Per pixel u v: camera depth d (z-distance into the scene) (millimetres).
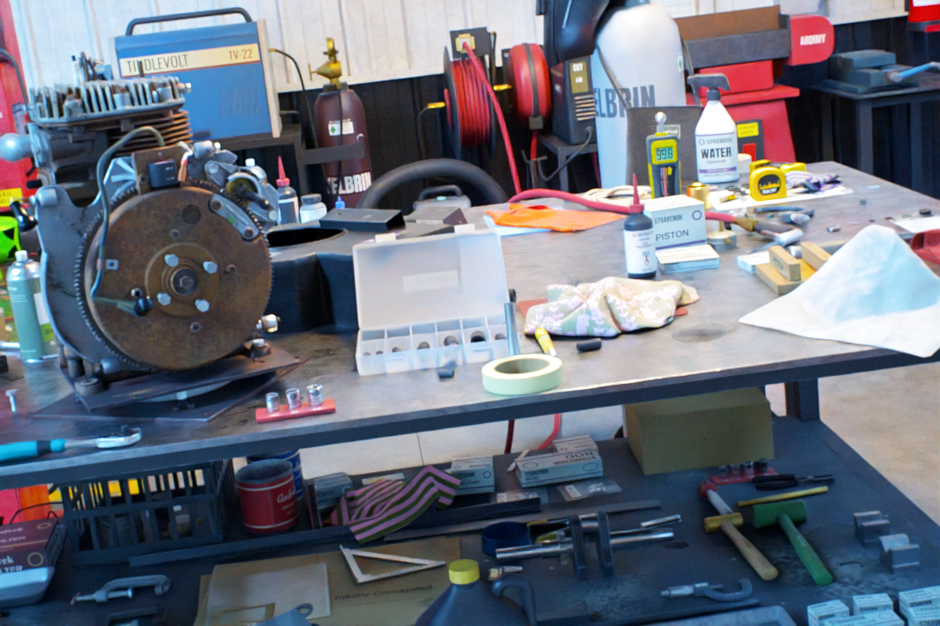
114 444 1879
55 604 2892
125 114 1987
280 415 1920
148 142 2032
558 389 1915
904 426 4159
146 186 1940
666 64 3469
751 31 4966
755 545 2788
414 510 3077
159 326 1972
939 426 4128
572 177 5416
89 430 1975
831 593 2557
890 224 2682
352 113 4897
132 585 2920
